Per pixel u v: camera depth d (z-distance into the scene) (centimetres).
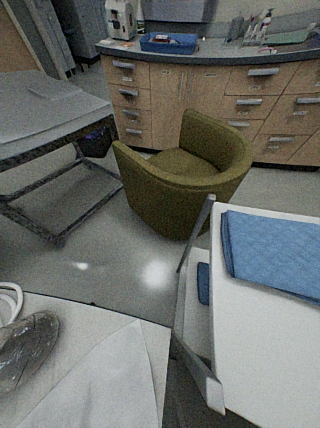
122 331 34.9
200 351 52.9
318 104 134.7
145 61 133.0
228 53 125.6
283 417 22.8
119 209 148.2
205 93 139.1
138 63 135.0
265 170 186.4
